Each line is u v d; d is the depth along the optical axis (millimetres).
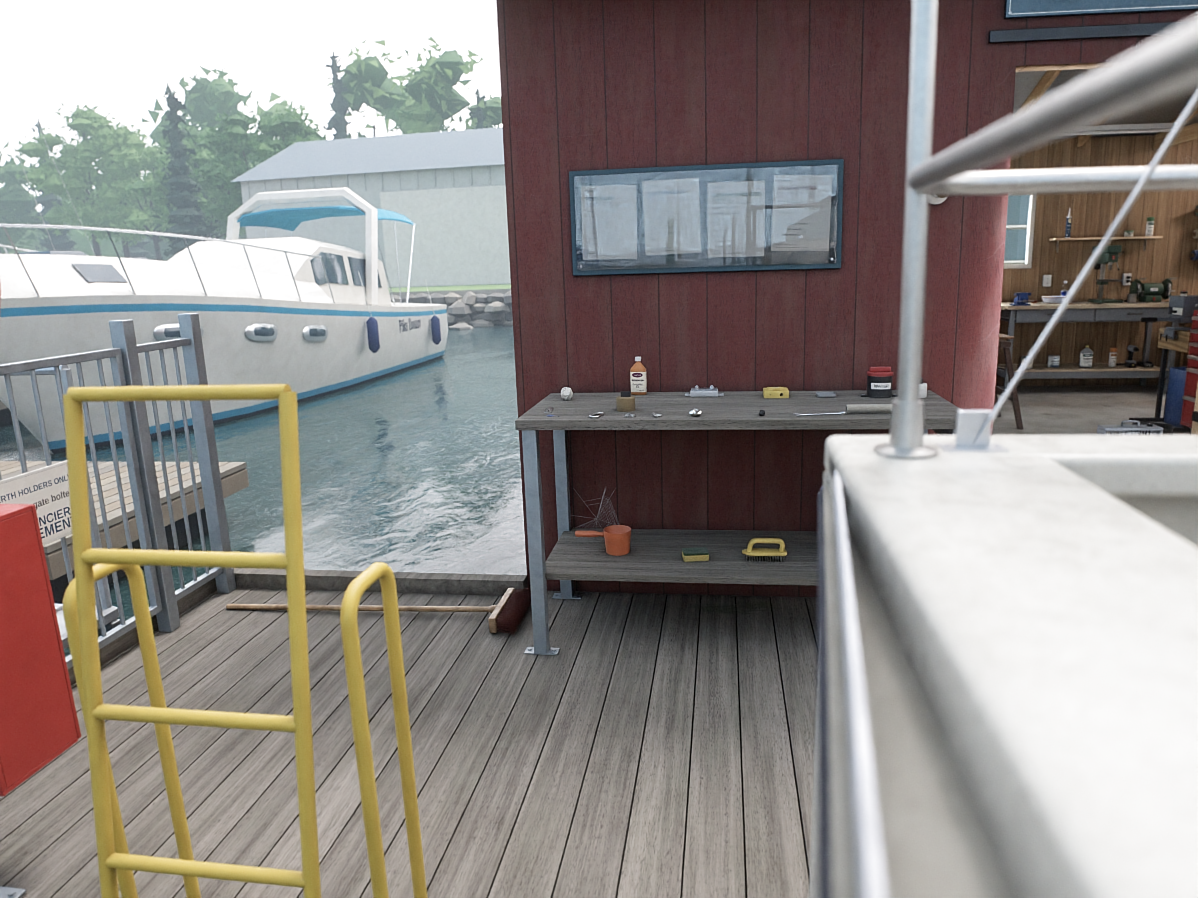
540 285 3255
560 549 3162
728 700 2603
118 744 2441
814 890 817
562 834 2004
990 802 393
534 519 2842
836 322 3129
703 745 2362
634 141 3084
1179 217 8109
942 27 2853
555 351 3306
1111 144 8051
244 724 1349
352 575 3598
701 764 2271
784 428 2627
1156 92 345
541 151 3139
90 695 1388
